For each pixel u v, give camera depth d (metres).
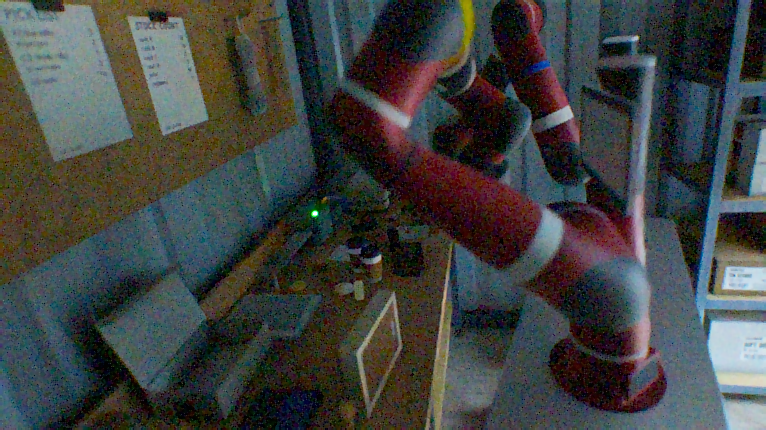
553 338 0.968
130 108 1.036
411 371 0.950
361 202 1.832
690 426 0.727
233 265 1.449
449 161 0.552
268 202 1.722
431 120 2.098
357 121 0.516
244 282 1.362
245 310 1.243
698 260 1.581
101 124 0.953
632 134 0.575
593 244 0.557
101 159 0.951
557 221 0.555
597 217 0.667
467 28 0.532
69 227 0.872
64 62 0.874
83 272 0.930
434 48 0.497
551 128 1.065
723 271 1.582
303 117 2.067
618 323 0.560
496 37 1.087
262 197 1.690
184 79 1.227
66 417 0.880
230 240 1.439
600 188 0.725
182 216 1.217
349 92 0.520
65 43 0.878
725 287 1.601
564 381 0.838
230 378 0.906
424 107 2.079
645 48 1.787
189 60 1.251
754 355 1.717
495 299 2.363
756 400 1.764
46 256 0.824
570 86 1.896
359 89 0.510
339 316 1.141
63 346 0.863
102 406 0.850
